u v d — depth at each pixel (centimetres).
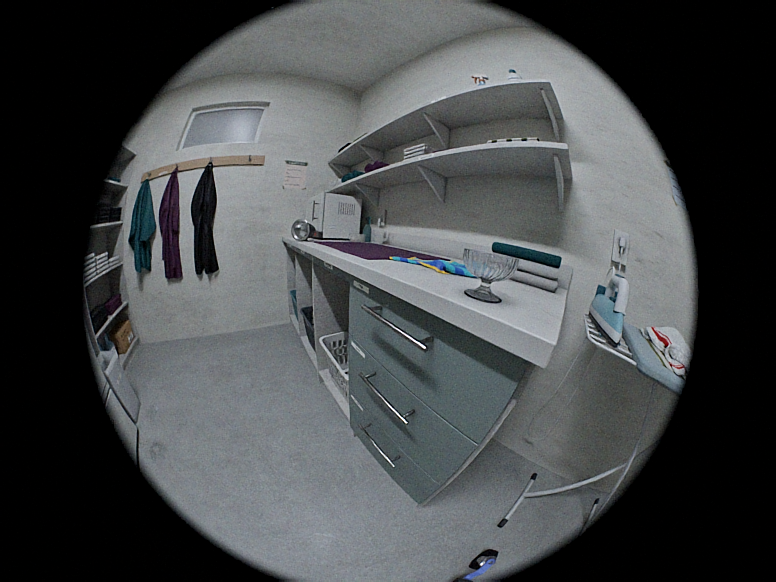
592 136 27.6
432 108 65.1
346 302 113.0
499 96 42.1
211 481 27.9
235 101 74.2
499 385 23.9
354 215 143.0
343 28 37.9
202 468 31.1
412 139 103.7
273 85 87.9
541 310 27.0
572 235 50.6
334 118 144.1
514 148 43.1
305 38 40.6
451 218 95.1
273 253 159.6
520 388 22.7
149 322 81.7
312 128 136.9
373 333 49.9
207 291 126.2
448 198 94.4
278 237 158.1
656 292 19.4
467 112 61.9
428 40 54.4
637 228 24.8
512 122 55.6
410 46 65.6
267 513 28.8
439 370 33.2
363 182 123.5
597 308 32.6
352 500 48.3
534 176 57.4
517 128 55.0
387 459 45.8
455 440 30.6
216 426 60.1
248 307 156.8
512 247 51.1
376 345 49.5
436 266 51.2
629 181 21.3
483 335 23.7
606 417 32.8
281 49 45.3
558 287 55.4
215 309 134.8
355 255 62.4
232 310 146.7
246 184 122.7
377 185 130.0
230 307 144.7
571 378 52.5
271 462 56.1
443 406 32.9
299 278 135.6
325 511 40.1
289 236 164.4
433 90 81.8
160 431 28.3
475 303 27.1
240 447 56.2
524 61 28.0
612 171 27.2
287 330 174.1
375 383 52.5
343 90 132.3
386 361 46.6
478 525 31.9
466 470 64.1
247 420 73.8
